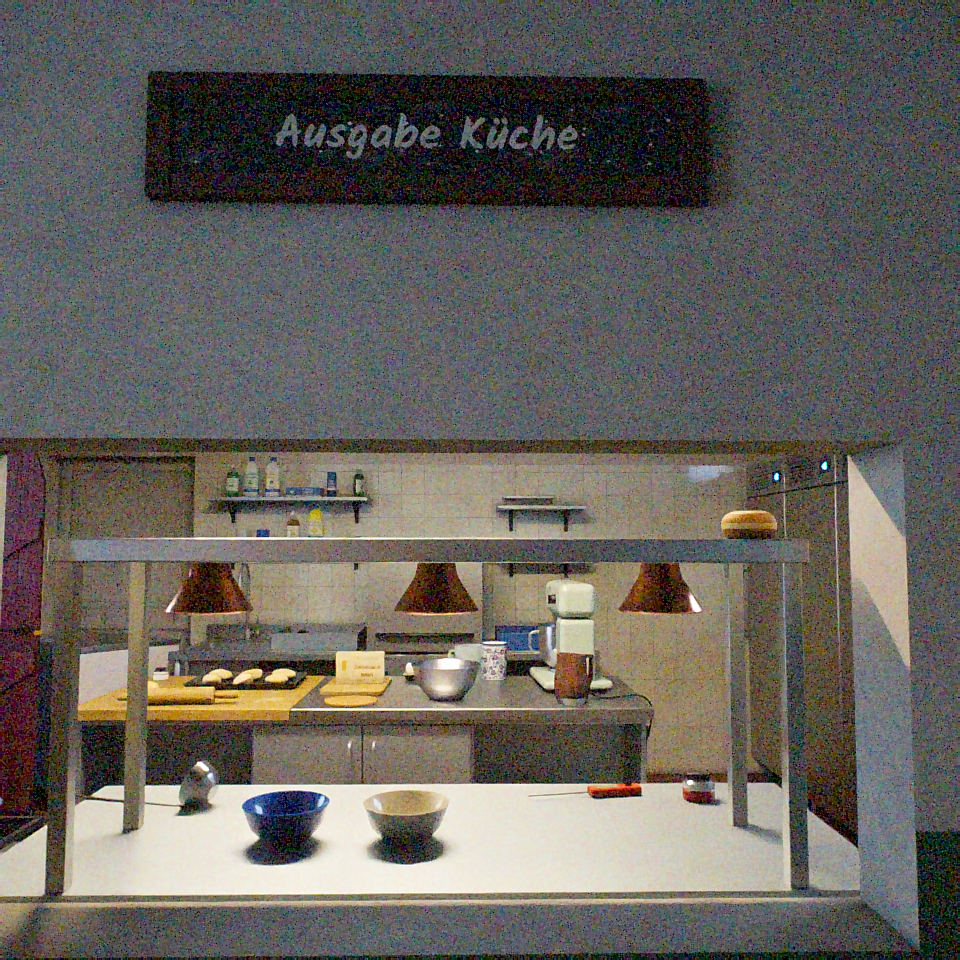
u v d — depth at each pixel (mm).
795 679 1285
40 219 1108
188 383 1097
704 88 1139
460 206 1120
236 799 1701
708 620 5762
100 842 1454
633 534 5792
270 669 5344
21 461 4481
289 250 1112
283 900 1236
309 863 1360
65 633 1267
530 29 1140
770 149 1135
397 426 1098
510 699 3257
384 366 1103
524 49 1137
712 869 1337
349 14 1136
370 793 1744
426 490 5784
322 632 5559
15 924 1135
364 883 1280
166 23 1130
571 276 1117
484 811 1627
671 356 1112
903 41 1149
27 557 4448
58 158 1114
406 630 5021
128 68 1124
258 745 3067
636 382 1109
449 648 5019
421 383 1103
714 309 1118
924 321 1123
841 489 4278
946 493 1107
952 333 1122
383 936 1102
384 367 1103
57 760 1254
